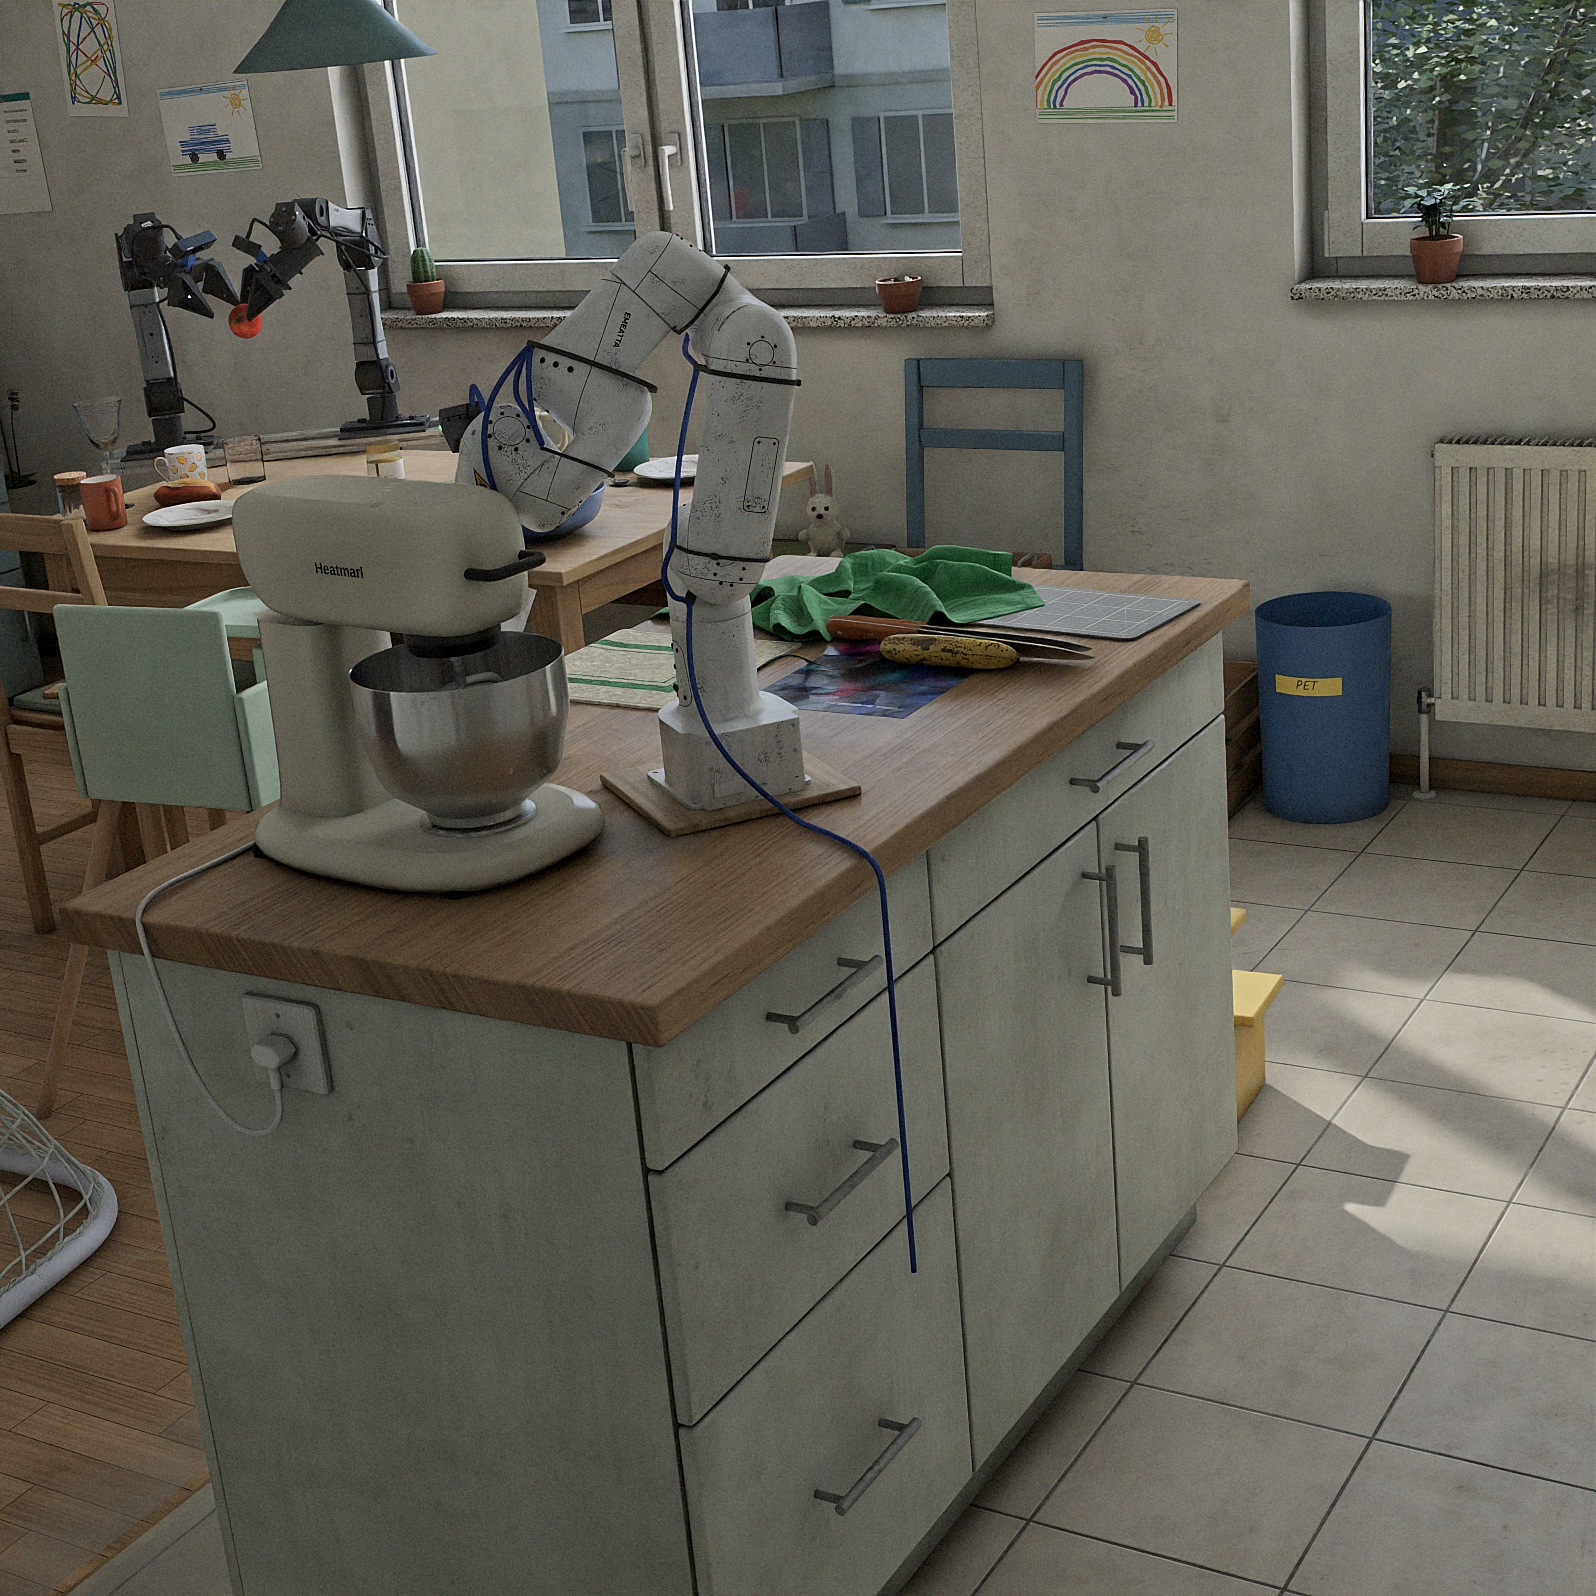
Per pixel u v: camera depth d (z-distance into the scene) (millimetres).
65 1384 3199
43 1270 3419
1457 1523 2677
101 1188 3616
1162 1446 2859
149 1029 2305
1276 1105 3645
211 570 4596
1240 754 4855
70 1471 3007
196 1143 2326
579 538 4306
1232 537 4935
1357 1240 3259
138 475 6459
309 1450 2393
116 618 3706
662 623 3061
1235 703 4800
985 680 2707
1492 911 4263
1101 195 4837
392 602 2190
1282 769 4744
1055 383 4960
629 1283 2090
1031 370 4979
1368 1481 2761
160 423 5298
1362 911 4313
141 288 5256
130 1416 3113
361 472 5071
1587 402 4490
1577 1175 3371
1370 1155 3475
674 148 5368
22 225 6374
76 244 6298
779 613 2932
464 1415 2257
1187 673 2944
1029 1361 2730
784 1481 2264
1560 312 4462
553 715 2226
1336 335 4688
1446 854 4533
